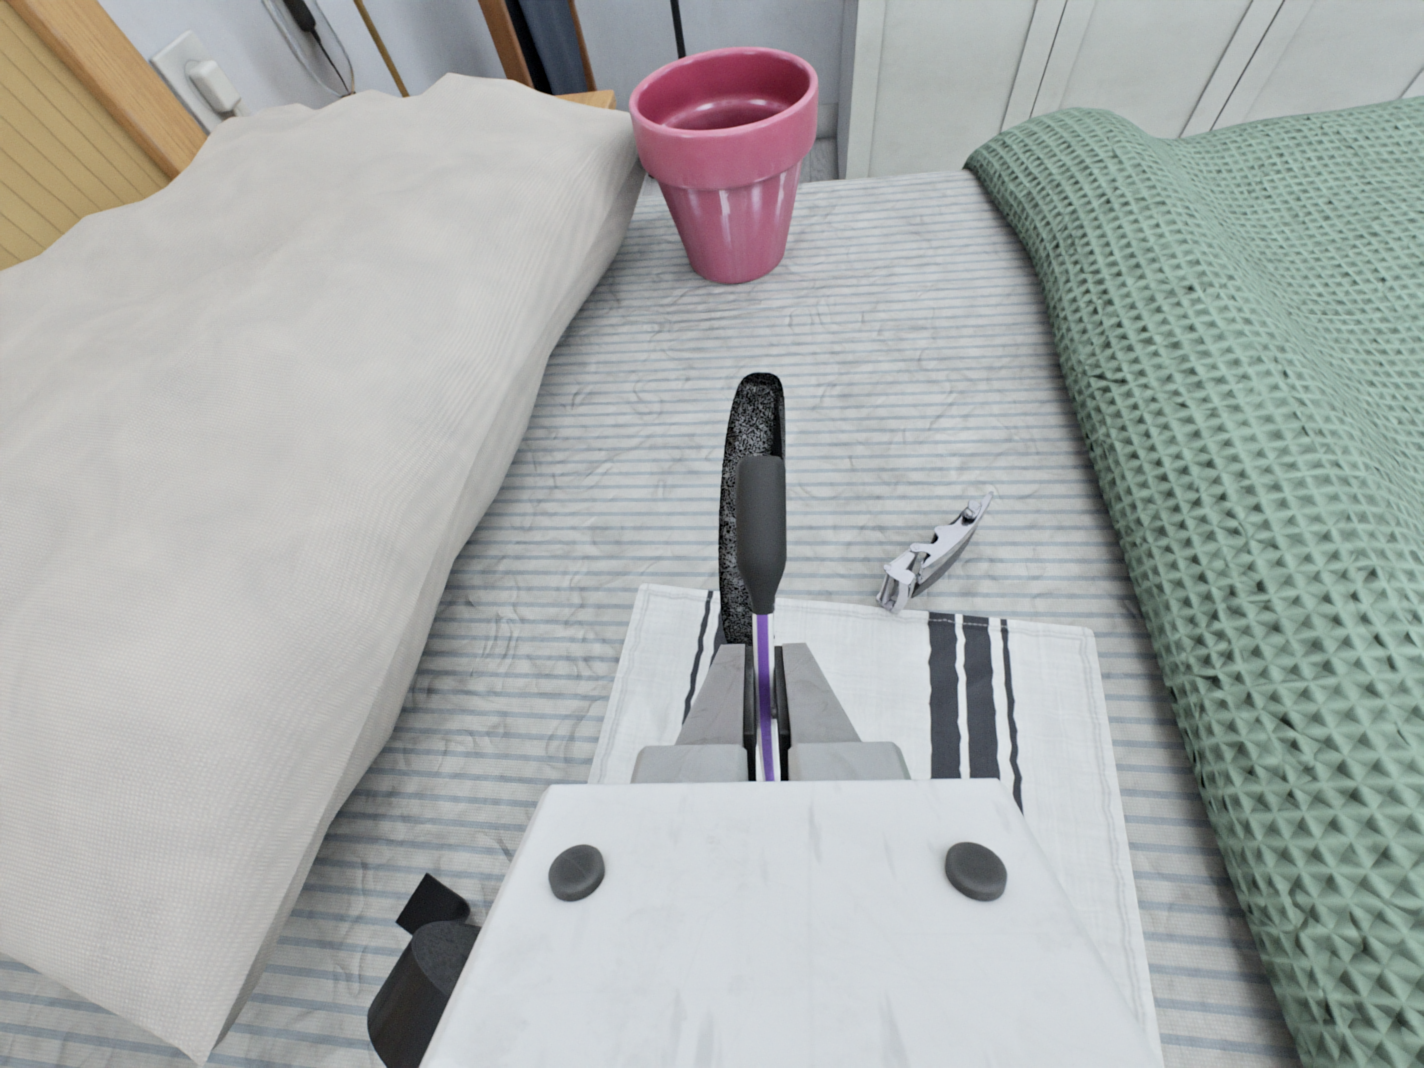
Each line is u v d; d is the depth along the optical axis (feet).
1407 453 1.027
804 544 1.164
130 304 1.086
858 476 1.233
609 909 0.186
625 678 1.063
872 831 0.208
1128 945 0.784
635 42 5.701
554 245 1.225
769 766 0.457
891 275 1.554
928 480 1.207
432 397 0.972
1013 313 1.426
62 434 0.841
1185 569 0.899
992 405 1.287
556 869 0.194
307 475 0.831
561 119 1.438
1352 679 0.731
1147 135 1.504
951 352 1.384
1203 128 4.441
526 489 1.325
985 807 0.215
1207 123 4.410
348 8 2.903
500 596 1.188
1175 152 1.583
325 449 0.848
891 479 1.219
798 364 1.425
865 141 4.685
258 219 1.191
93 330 1.009
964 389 1.321
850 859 0.198
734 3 5.388
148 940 0.644
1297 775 0.727
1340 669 0.740
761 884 0.191
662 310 1.595
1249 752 0.769
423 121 1.278
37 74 1.635
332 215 1.075
